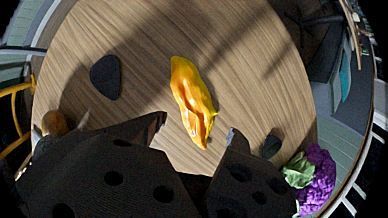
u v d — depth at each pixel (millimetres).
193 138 125
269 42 108
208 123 121
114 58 95
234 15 99
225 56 110
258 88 121
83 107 109
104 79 99
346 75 377
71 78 98
